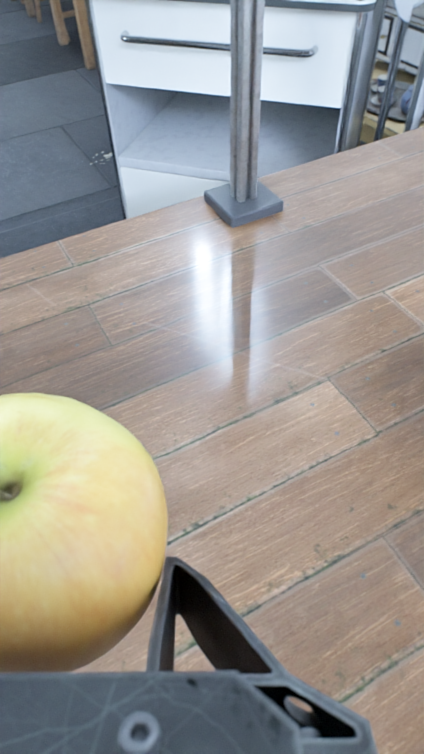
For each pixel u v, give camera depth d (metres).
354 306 0.430
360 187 0.549
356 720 0.093
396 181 0.555
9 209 2.021
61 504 0.107
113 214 1.973
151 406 0.369
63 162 2.252
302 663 0.261
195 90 0.859
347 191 0.545
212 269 0.467
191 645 0.268
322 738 0.099
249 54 0.423
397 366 0.386
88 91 2.744
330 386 0.376
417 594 0.281
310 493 0.321
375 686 0.253
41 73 2.931
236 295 0.443
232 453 0.342
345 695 0.251
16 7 3.786
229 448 0.344
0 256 1.823
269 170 0.949
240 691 0.066
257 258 0.476
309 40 0.753
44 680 0.067
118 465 0.116
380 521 0.308
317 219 0.513
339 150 0.848
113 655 0.266
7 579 0.100
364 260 0.469
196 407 0.367
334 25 0.730
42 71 2.950
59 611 0.101
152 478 0.124
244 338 0.410
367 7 0.689
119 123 0.975
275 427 0.354
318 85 0.793
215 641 0.123
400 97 1.381
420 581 0.285
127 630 0.117
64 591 0.101
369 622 0.272
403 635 0.268
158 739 0.059
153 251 0.488
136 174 1.016
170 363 0.395
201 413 0.364
